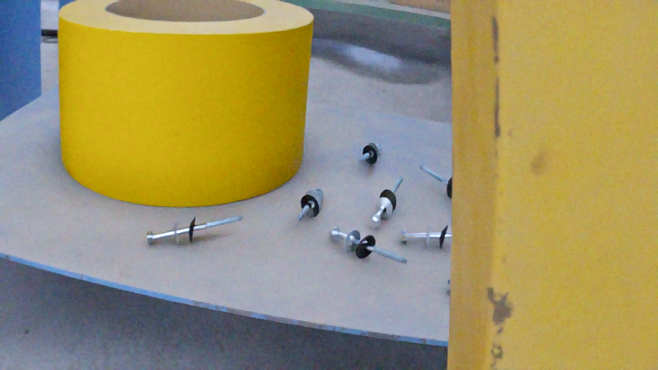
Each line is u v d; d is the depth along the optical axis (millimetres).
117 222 535
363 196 655
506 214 117
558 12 103
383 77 2109
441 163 776
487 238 126
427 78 2191
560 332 124
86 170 581
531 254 119
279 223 576
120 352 686
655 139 109
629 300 120
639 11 101
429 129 901
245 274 489
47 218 520
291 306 458
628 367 126
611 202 114
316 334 780
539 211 116
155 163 559
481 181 133
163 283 460
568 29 104
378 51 2527
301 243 547
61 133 618
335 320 448
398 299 483
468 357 158
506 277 121
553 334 125
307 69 667
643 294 120
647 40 103
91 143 566
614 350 125
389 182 699
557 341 125
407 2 2326
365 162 746
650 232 115
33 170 607
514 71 108
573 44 105
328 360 735
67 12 597
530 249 119
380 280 507
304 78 657
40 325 696
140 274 466
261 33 564
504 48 107
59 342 677
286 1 2197
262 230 560
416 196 672
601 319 122
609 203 114
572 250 118
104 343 695
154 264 482
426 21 2175
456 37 168
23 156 637
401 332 444
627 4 101
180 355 703
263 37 568
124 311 760
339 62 2238
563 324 124
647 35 102
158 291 449
